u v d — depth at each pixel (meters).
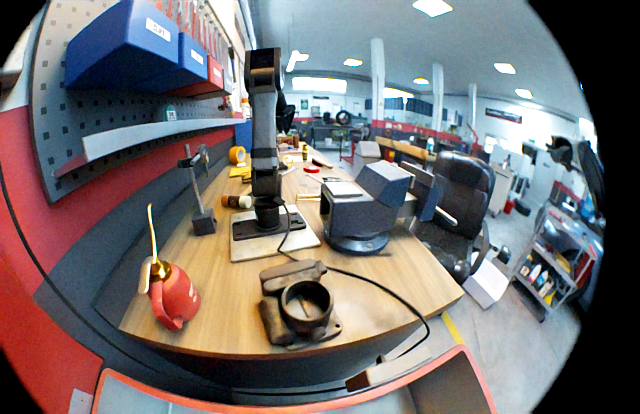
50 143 0.079
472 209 0.789
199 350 0.187
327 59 5.681
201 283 0.304
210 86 0.419
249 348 0.199
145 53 0.124
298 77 7.807
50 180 0.089
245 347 0.200
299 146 1.673
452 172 0.886
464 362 0.104
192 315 0.234
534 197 2.235
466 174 0.802
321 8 2.154
